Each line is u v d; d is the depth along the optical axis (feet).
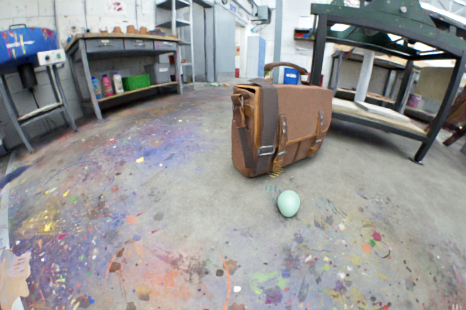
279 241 0.990
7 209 0.776
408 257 0.609
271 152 1.342
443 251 0.492
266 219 1.182
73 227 0.908
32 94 2.437
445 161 1.719
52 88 2.707
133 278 0.677
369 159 1.933
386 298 0.427
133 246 0.894
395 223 0.923
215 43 9.930
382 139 2.639
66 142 2.475
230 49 11.966
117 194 1.355
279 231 1.070
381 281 0.542
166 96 6.466
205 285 0.705
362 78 3.792
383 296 0.448
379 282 0.542
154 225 1.092
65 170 1.619
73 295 0.440
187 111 4.010
